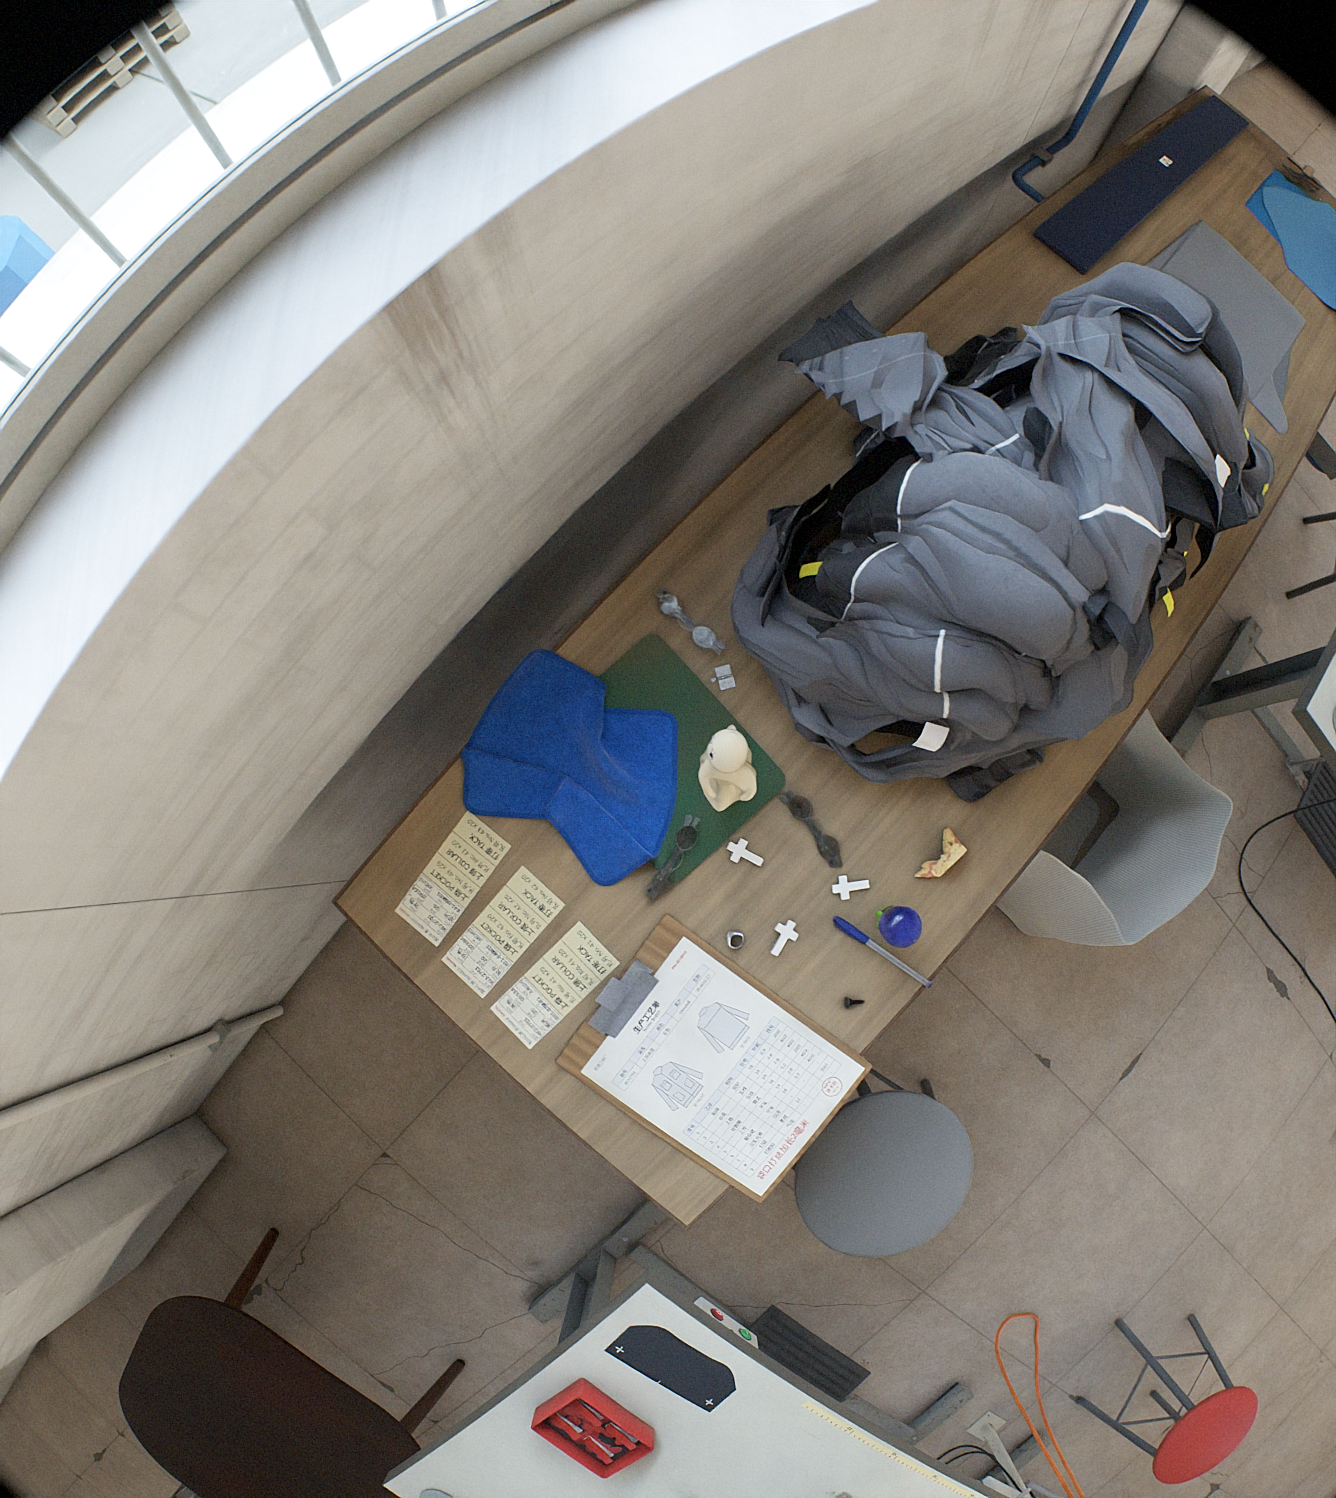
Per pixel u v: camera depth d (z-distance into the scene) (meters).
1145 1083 1.739
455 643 1.162
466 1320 1.725
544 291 0.657
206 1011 1.342
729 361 1.130
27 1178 1.006
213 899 1.055
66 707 0.533
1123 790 1.709
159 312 0.482
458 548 0.945
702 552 1.074
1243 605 1.777
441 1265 1.730
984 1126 1.738
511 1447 0.982
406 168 0.521
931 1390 1.713
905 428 0.728
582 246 0.637
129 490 0.512
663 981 1.053
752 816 1.063
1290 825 1.758
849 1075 1.048
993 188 1.290
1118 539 0.703
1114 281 0.745
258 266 0.518
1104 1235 1.725
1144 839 1.514
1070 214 1.078
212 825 0.908
